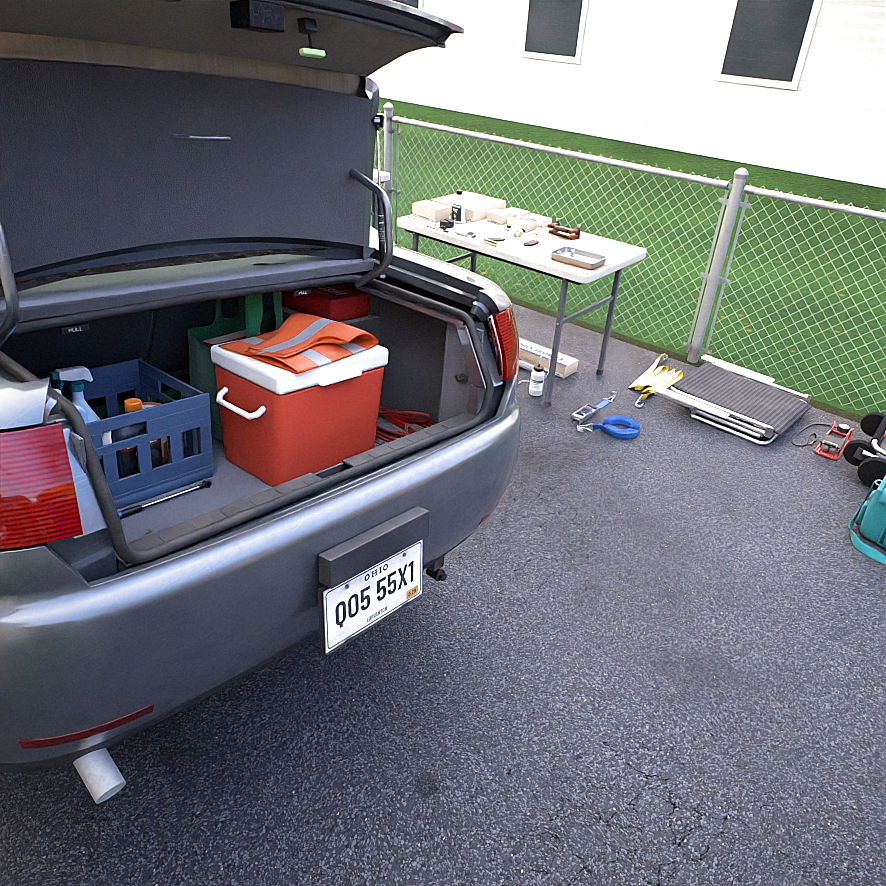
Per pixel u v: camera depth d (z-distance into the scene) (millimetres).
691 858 1855
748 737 2166
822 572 2808
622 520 3025
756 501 3184
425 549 1826
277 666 2305
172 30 1453
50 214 1462
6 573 1114
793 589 2720
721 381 3948
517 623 2509
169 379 1943
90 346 2193
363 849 1835
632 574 2748
